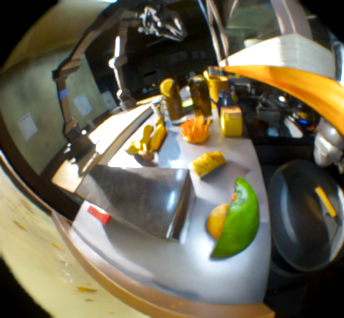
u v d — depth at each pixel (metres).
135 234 0.161
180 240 0.119
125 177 0.165
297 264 0.113
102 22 0.092
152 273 0.109
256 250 0.099
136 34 1.269
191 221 0.160
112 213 0.121
